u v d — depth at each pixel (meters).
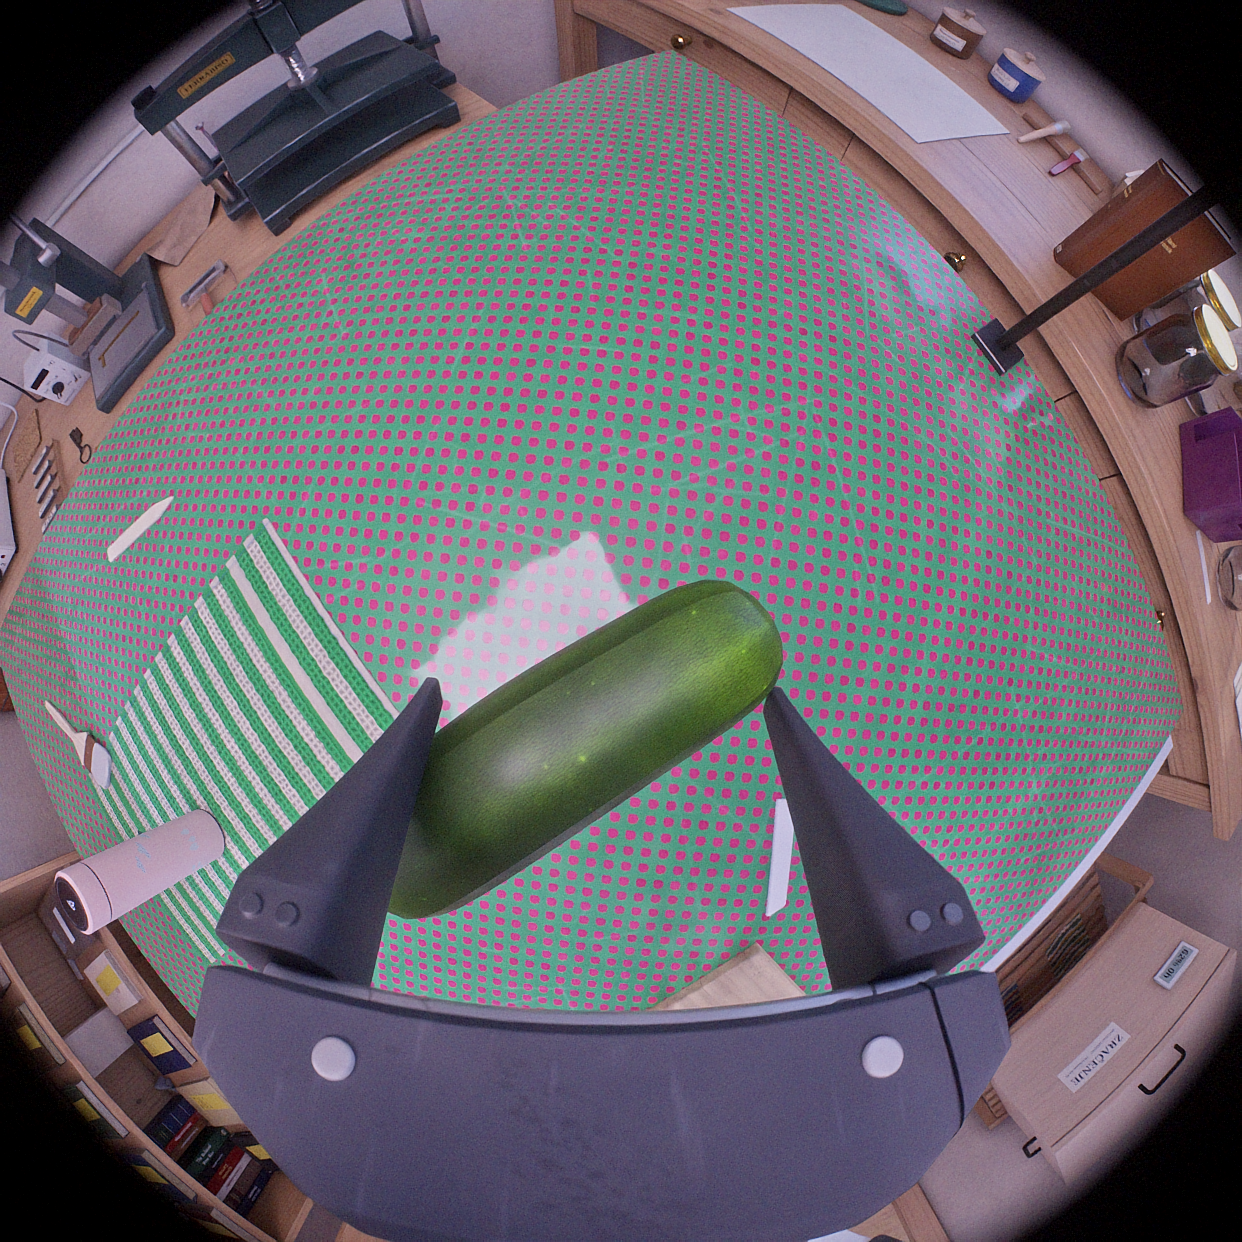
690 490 0.457
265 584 0.451
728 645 0.117
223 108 0.439
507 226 0.453
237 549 0.453
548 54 0.742
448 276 0.453
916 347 0.458
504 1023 0.050
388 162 0.564
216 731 0.451
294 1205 0.482
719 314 0.456
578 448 0.456
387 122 0.514
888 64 0.408
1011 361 0.447
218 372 0.451
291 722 0.452
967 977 0.052
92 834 0.452
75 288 0.425
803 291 0.457
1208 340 0.251
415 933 0.457
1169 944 0.482
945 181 0.413
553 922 0.458
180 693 0.451
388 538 0.455
